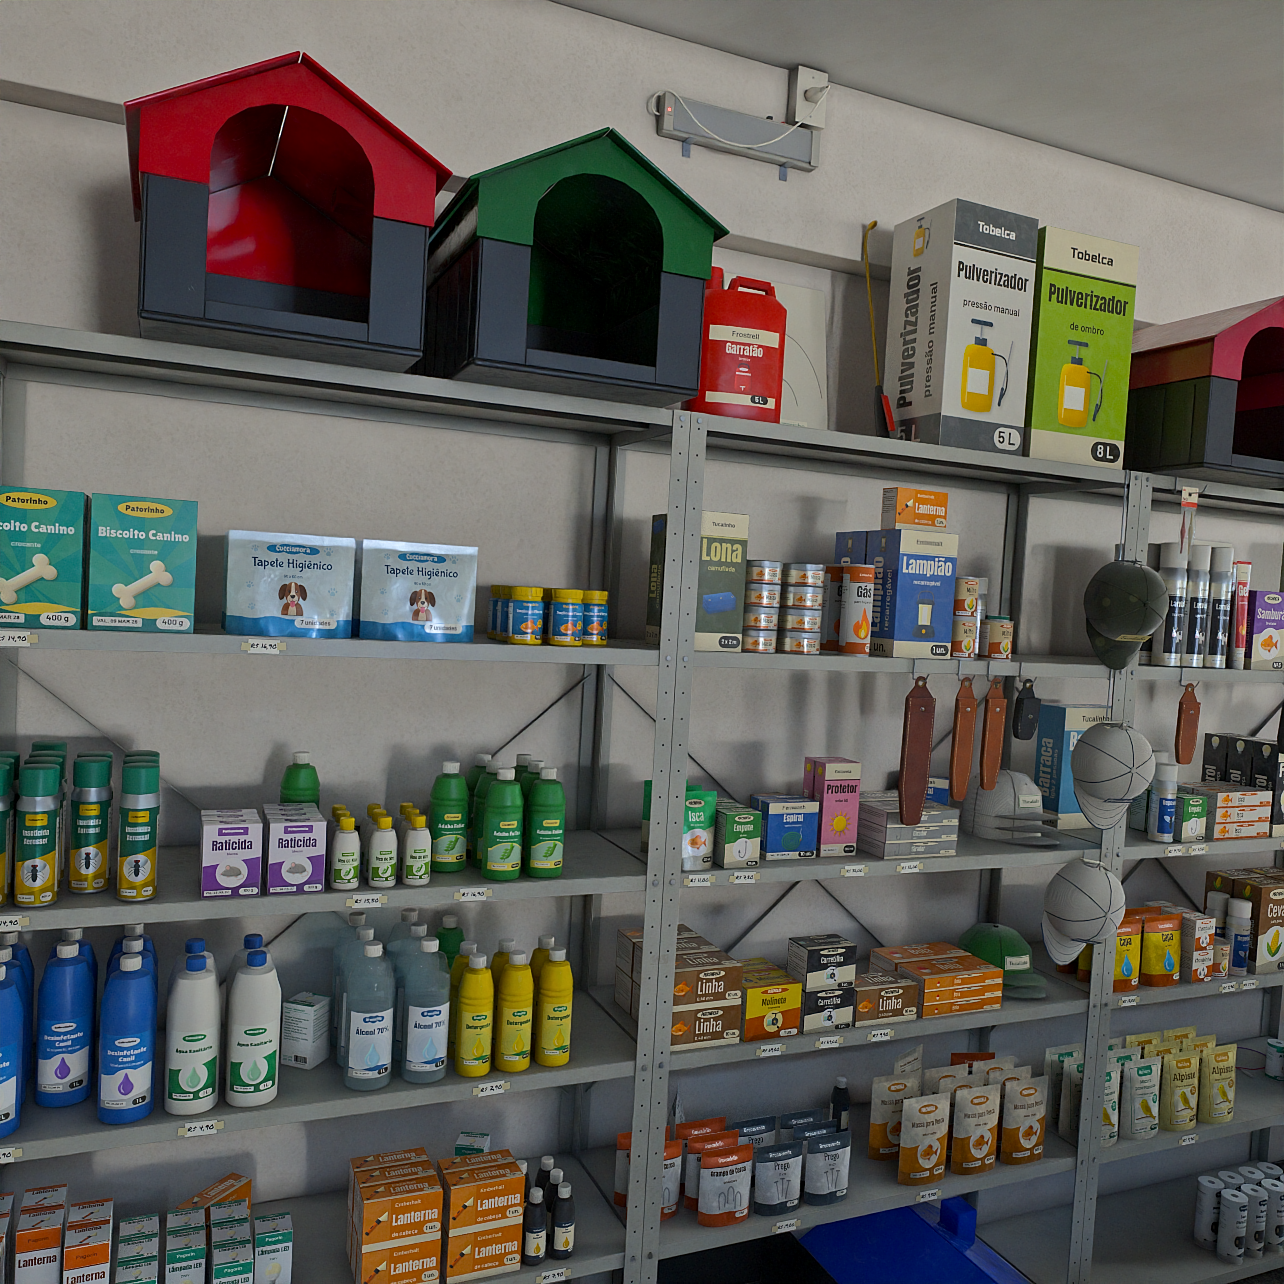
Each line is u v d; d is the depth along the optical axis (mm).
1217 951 2772
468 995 1973
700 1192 2220
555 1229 2076
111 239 1991
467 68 2132
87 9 1865
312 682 2187
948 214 2309
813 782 2342
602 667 2409
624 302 2206
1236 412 2776
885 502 2342
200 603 2093
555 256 2287
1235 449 2774
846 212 2501
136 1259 1831
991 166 2659
